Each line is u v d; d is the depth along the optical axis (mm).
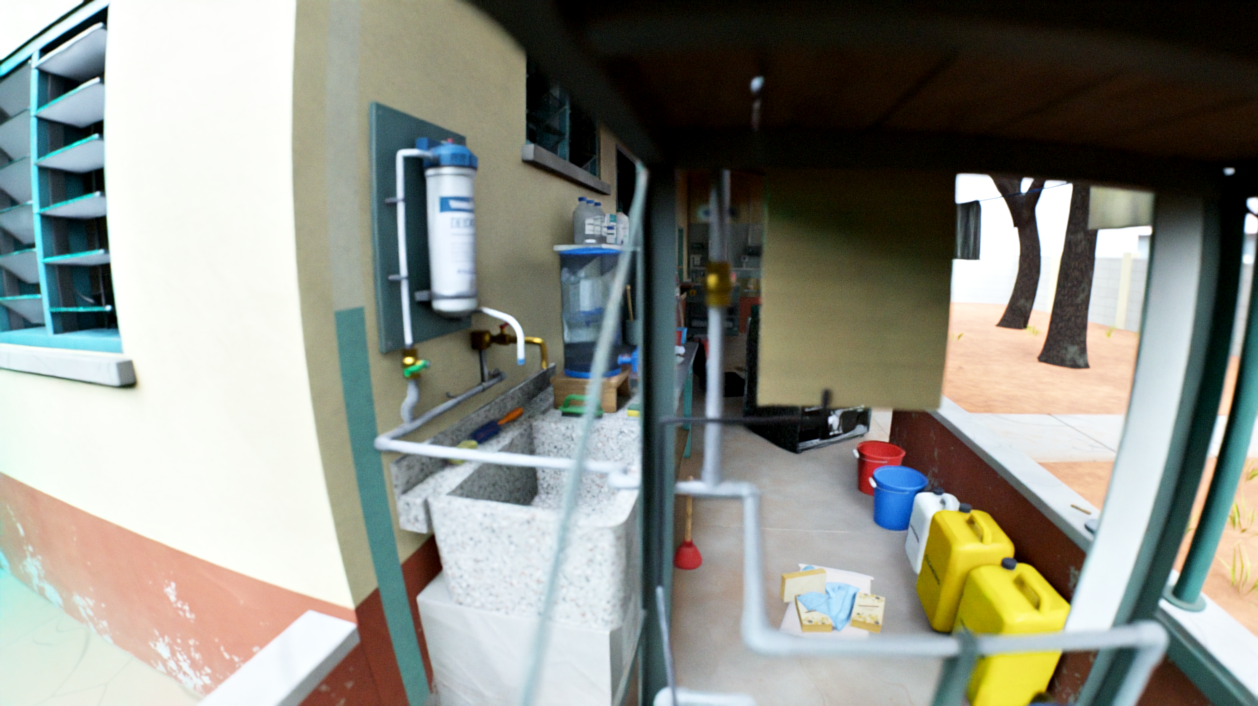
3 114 1062
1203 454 594
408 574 1137
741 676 1471
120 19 797
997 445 1866
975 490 1899
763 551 2200
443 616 1153
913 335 684
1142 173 546
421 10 1074
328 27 800
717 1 227
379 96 976
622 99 377
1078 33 194
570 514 370
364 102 933
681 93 506
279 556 952
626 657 1513
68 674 1118
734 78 454
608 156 2973
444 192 1103
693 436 3697
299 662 808
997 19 202
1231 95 300
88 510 1142
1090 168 563
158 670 1245
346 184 911
